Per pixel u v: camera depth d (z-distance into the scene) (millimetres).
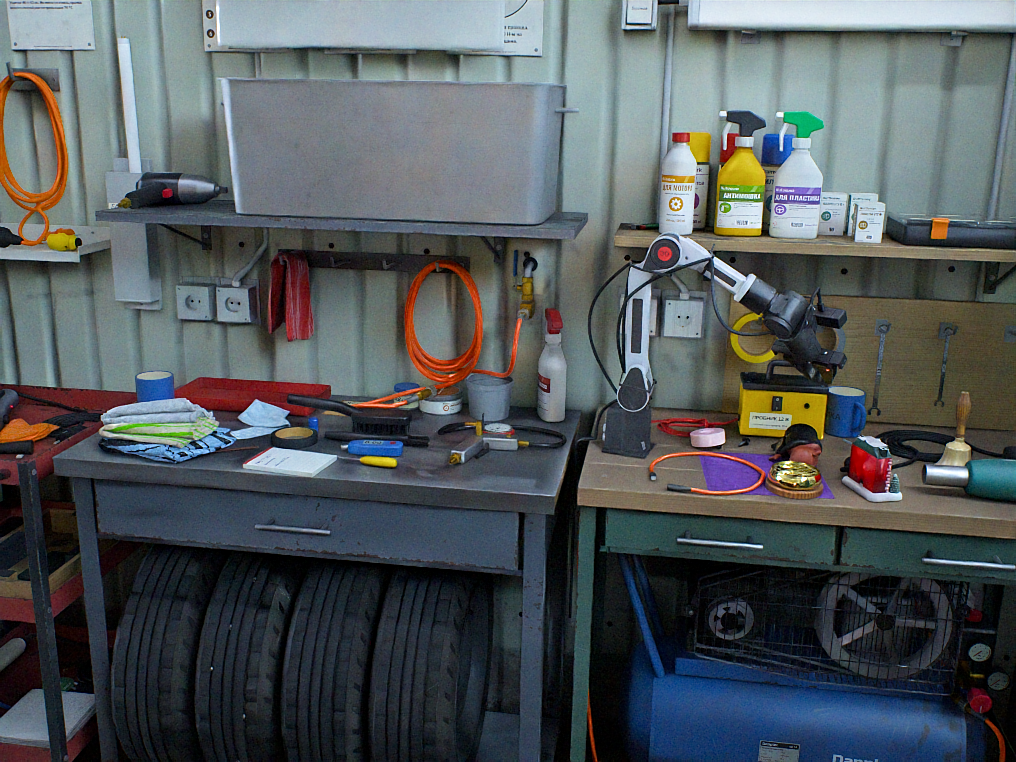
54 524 2506
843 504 1788
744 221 2036
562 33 2180
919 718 2070
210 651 2067
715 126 2181
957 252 1928
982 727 2070
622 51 2160
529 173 1950
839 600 2121
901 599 2022
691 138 2084
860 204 1979
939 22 1963
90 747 2501
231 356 2486
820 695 2112
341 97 1962
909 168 2130
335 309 2412
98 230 2452
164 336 2500
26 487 2022
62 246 2345
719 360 2298
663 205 2050
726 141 2018
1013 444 2128
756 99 2142
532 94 1904
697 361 2318
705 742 2118
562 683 2553
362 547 1970
